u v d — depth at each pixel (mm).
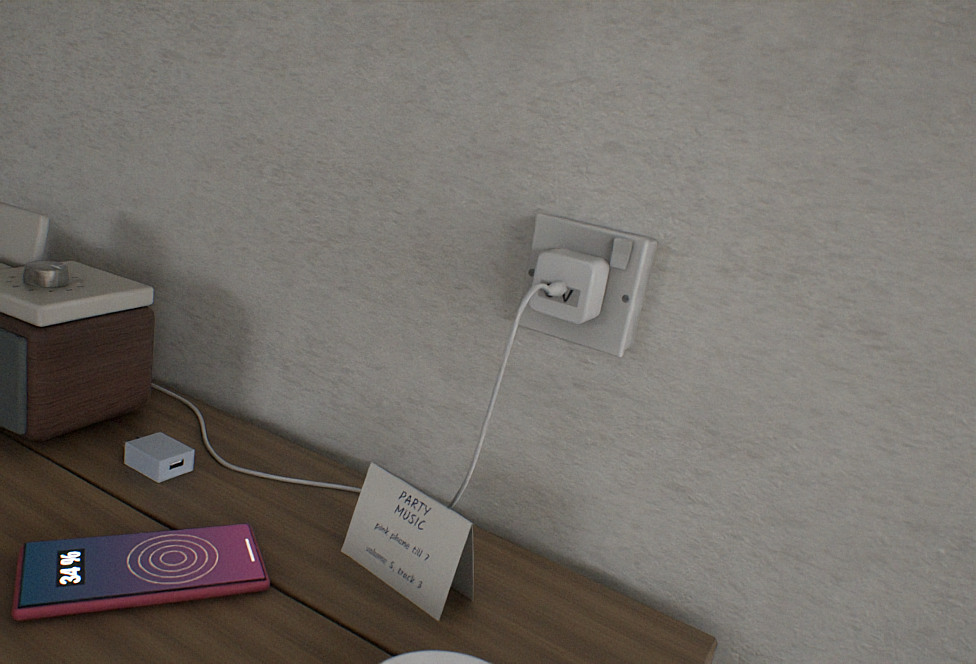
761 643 579
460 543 531
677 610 608
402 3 639
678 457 587
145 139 814
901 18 473
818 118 504
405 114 655
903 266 494
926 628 522
